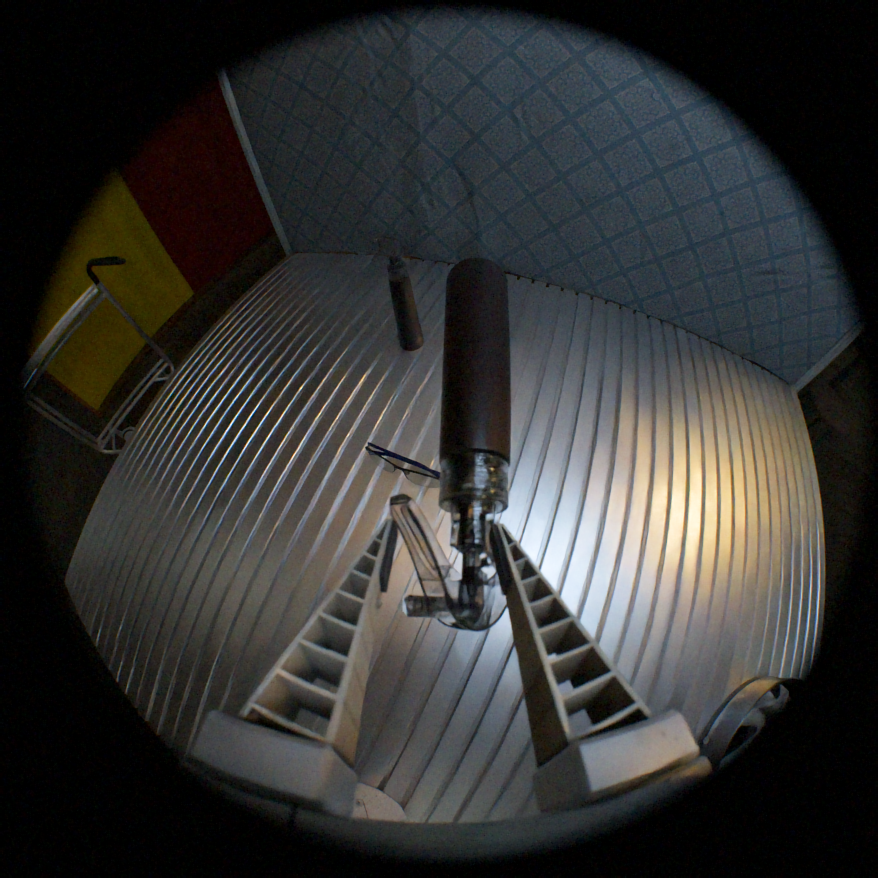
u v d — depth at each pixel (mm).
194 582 380
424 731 279
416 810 211
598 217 489
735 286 441
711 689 252
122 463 496
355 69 324
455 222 635
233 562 395
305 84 357
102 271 1127
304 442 504
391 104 398
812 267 282
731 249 388
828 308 312
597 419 498
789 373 498
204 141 1304
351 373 565
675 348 570
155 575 373
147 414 565
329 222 739
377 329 623
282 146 516
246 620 350
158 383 1624
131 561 382
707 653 283
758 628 279
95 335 1268
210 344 671
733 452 439
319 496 449
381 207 651
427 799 221
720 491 407
